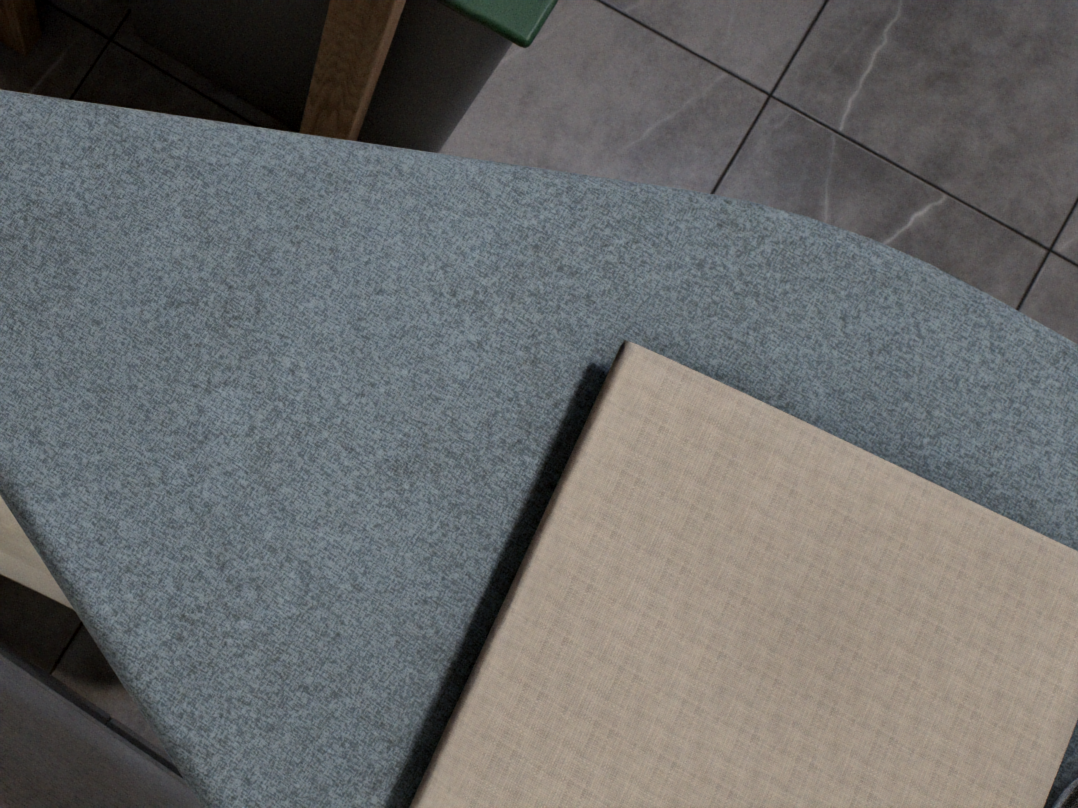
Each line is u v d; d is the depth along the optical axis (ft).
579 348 1.956
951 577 1.812
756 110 4.959
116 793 3.235
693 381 1.881
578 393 1.944
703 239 1.974
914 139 4.906
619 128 4.976
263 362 1.978
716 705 1.799
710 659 1.811
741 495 1.846
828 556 1.825
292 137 2.045
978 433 1.902
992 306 1.936
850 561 1.822
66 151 2.054
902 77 4.950
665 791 1.780
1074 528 1.871
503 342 1.964
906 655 1.798
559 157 4.969
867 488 1.839
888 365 1.926
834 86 4.958
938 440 1.903
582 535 1.854
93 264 2.020
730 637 1.815
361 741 1.874
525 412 1.943
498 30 3.394
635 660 1.818
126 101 5.104
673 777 1.783
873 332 1.936
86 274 2.018
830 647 1.805
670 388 1.882
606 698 1.811
